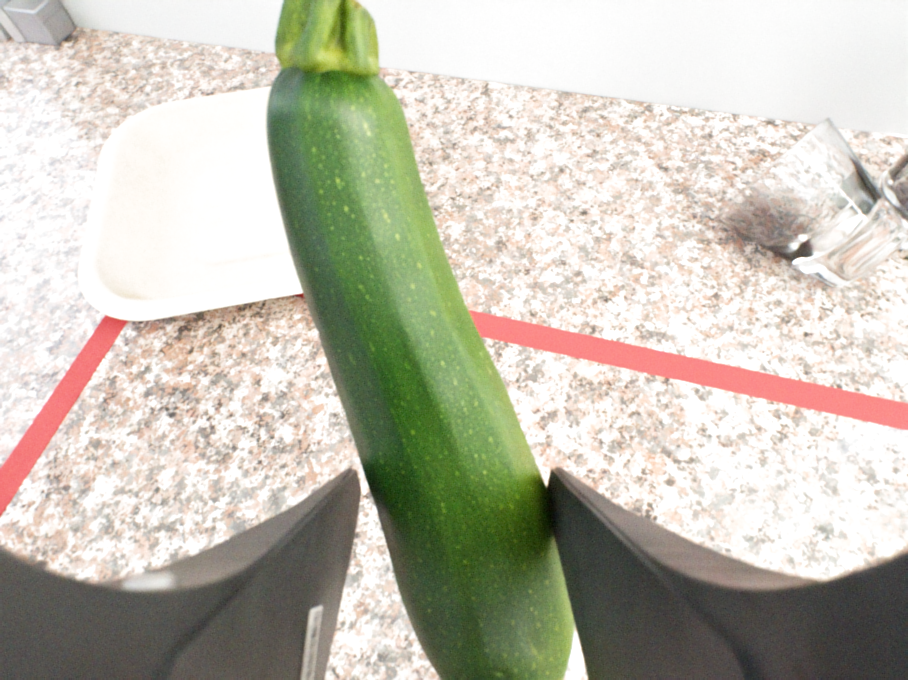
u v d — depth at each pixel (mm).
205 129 450
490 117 468
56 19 539
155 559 290
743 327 351
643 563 79
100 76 518
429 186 427
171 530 298
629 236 394
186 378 346
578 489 118
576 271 379
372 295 114
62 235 414
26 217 425
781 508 293
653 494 299
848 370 333
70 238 412
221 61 524
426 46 479
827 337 345
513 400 331
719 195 412
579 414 324
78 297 383
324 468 313
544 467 309
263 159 447
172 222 415
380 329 116
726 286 368
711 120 456
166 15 523
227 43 533
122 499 308
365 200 110
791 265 376
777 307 358
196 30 529
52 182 445
